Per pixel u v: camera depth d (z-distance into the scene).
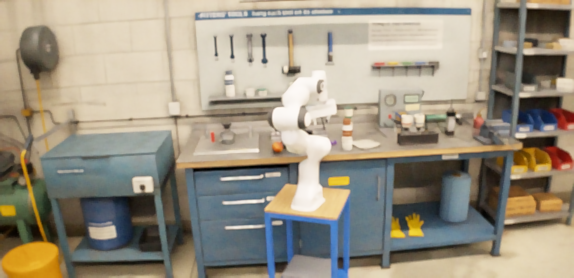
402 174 3.661
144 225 3.393
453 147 2.807
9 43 3.065
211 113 3.368
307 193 2.421
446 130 3.083
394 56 3.351
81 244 3.092
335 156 2.753
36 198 2.946
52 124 3.271
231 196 2.797
